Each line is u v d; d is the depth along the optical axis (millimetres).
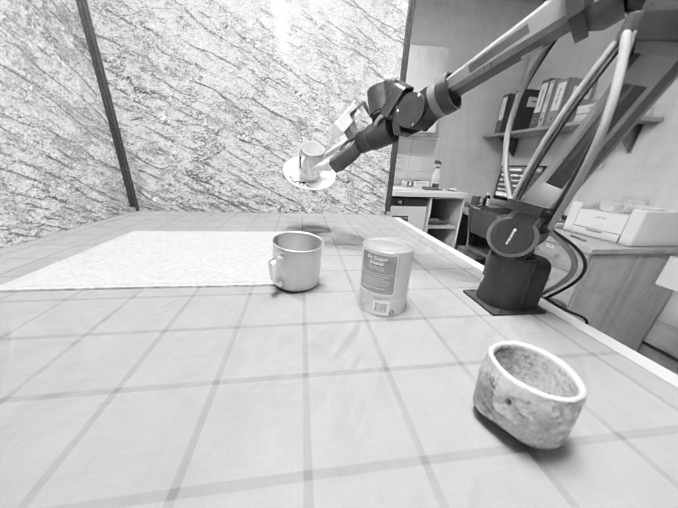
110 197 863
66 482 169
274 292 421
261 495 166
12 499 160
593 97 1839
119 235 680
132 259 518
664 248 1306
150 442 194
